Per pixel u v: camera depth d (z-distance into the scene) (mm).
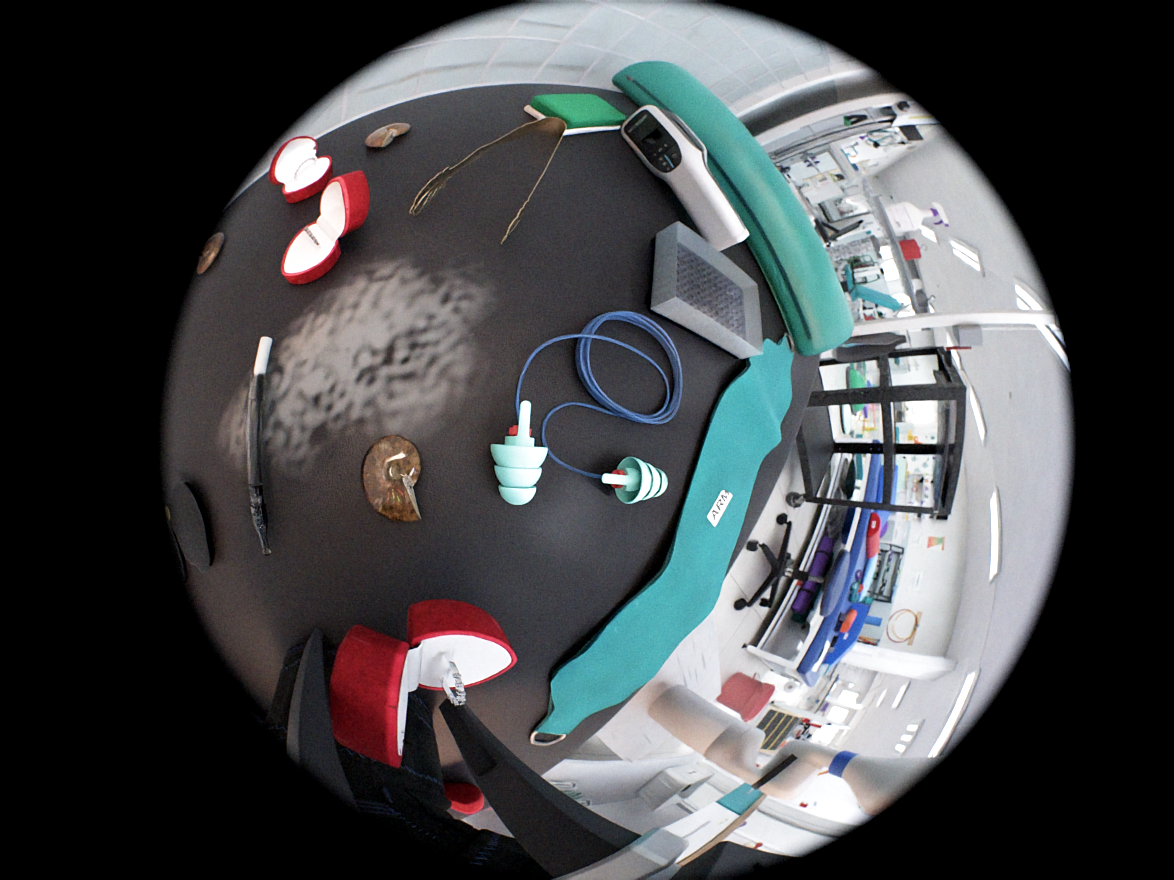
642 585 217
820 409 1451
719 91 324
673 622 227
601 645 183
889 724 1499
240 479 57
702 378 254
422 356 131
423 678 58
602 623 196
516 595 160
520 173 150
